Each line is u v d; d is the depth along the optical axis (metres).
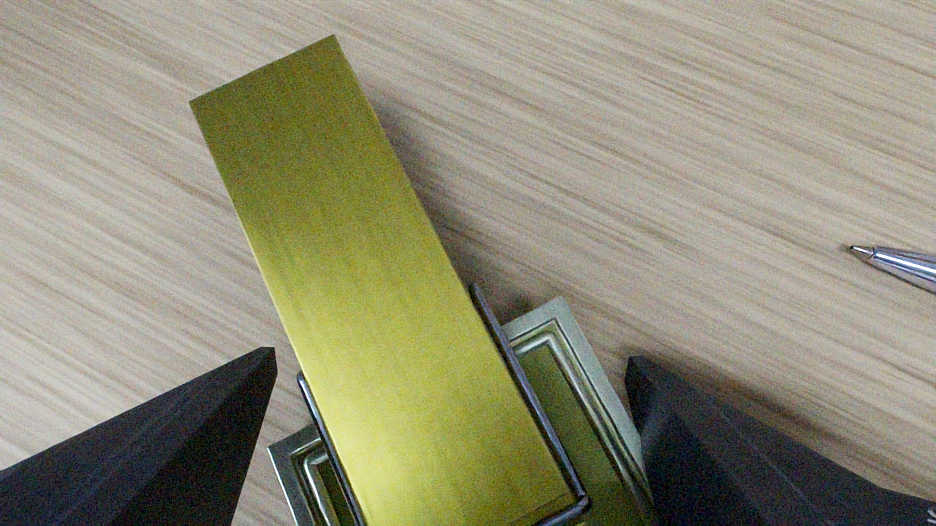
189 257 0.128
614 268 0.122
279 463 0.103
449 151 0.130
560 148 0.129
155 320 0.125
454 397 0.086
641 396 0.101
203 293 0.126
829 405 0.113
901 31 0.131
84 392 0.122
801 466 0.072
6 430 0.121
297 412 0.118
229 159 0.098
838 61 0.130
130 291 0.127
